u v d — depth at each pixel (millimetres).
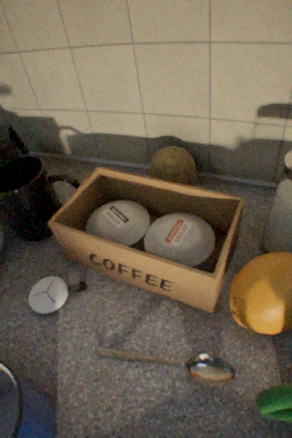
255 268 262
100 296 335
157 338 291
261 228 374
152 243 327
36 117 509
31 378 275
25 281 362
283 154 385
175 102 393
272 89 331
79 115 471
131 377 267
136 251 287
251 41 303
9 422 246
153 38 341
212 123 394
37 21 376
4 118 542
